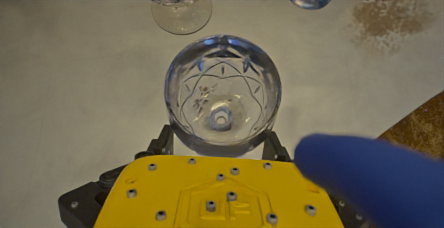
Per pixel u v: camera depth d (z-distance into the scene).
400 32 0.319
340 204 0.150
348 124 0.289
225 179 0.125
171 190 0.116
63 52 0.301
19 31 0.305
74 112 0.284
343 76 0.303
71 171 0.270
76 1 0.317
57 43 0.303
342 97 0.297
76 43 0.304
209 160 0.140
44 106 0.285
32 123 0.280
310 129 0.287
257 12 0.320
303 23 0.318
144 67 0.299
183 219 0.101
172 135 0.204
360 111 0.293
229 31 0.313
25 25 0.307
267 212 0.108
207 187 0.119
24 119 0.281
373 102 0.296
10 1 0.313
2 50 0.299
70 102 0.287
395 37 0.317
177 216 0.103
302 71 0.303
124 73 0.297
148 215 0.103
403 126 1.125
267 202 0.115
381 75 0.305
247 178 0.128
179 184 0.120
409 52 0.313
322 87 0.299
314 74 0.303
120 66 0.299
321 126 0.288
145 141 0.279
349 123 0.290
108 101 0.288
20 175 0.268
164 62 0.301
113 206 0.108
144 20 0.313
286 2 0.325
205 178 0.125
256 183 0.125
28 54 0.299
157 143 0.178
